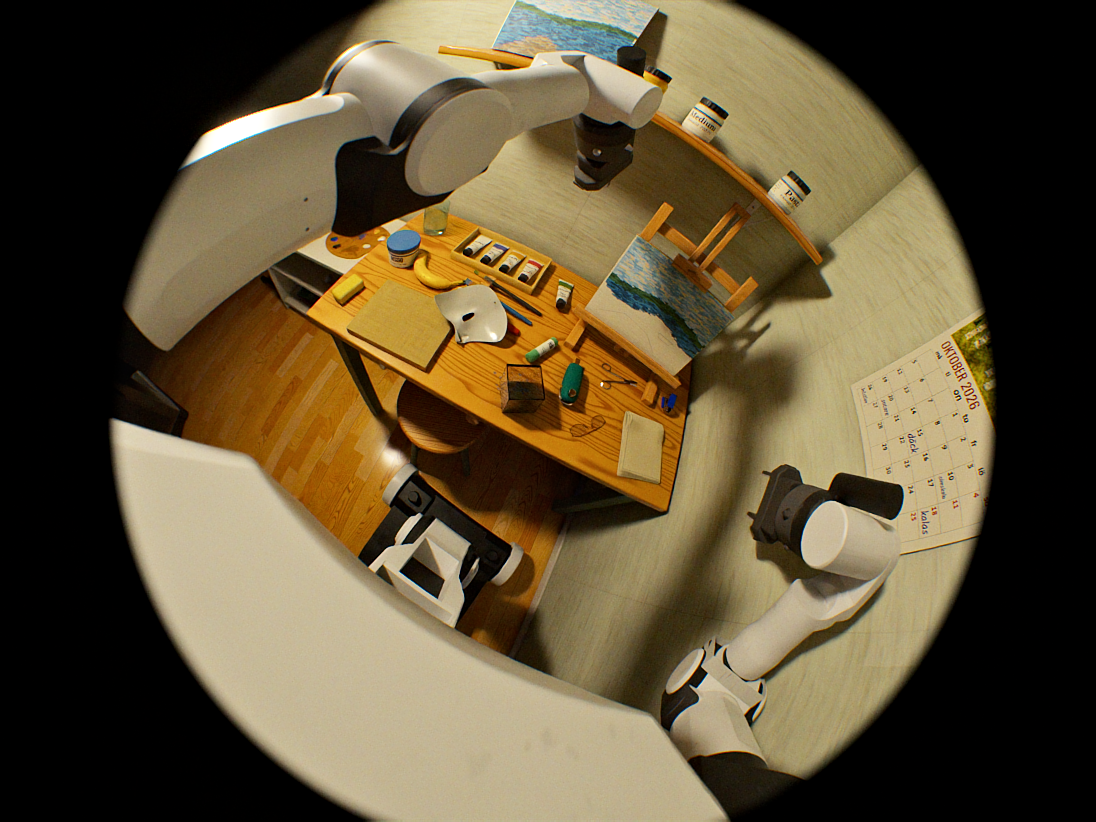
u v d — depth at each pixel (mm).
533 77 133
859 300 347
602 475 683
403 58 67
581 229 776
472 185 735
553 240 843
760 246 577
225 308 988
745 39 166
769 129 320
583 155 337
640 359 744
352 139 79
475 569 611
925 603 91
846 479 205
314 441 1062
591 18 224
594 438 710
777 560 355
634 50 152
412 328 627
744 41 171
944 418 145
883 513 138
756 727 183
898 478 201
